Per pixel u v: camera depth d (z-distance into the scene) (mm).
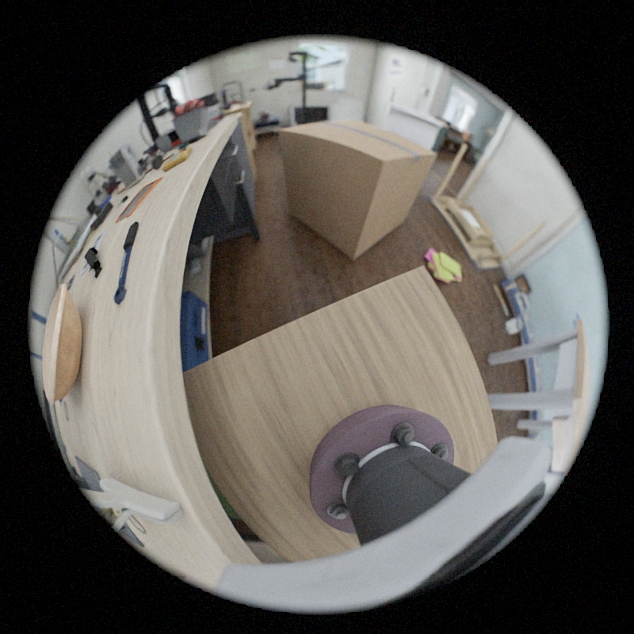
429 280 244
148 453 60
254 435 178
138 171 146
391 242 1053
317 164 602
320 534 132
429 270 1005
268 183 1228
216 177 286
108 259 104
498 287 1022
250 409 187
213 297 906
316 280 948
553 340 338
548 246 475
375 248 1029
